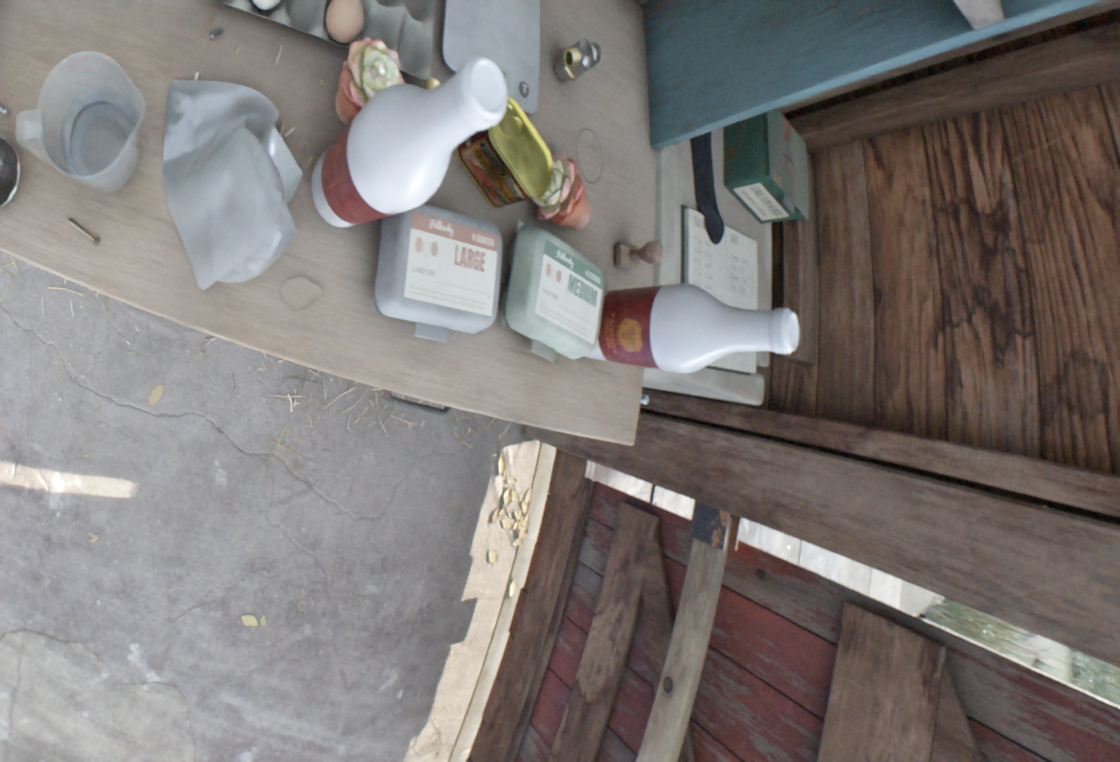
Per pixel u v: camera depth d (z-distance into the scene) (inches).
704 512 21.74
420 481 48.37
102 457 49.23
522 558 46.16
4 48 20.86
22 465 48.99
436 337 17.49
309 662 45.24
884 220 12.83
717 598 18.95
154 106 20.42
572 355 16.95
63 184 19.96
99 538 47.78
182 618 46.39
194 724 44.07
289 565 47.26
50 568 47.21
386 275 17.34
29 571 47.09
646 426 29.73
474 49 20.13
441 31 20.99
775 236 21.19
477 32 20.26
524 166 16.82
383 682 44.41
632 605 27.33
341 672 44.88
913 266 10.87
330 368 18.84
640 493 46.36
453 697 43.47
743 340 9.50
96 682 44.95
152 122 20.33
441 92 10.22
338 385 50.24
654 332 13.36
